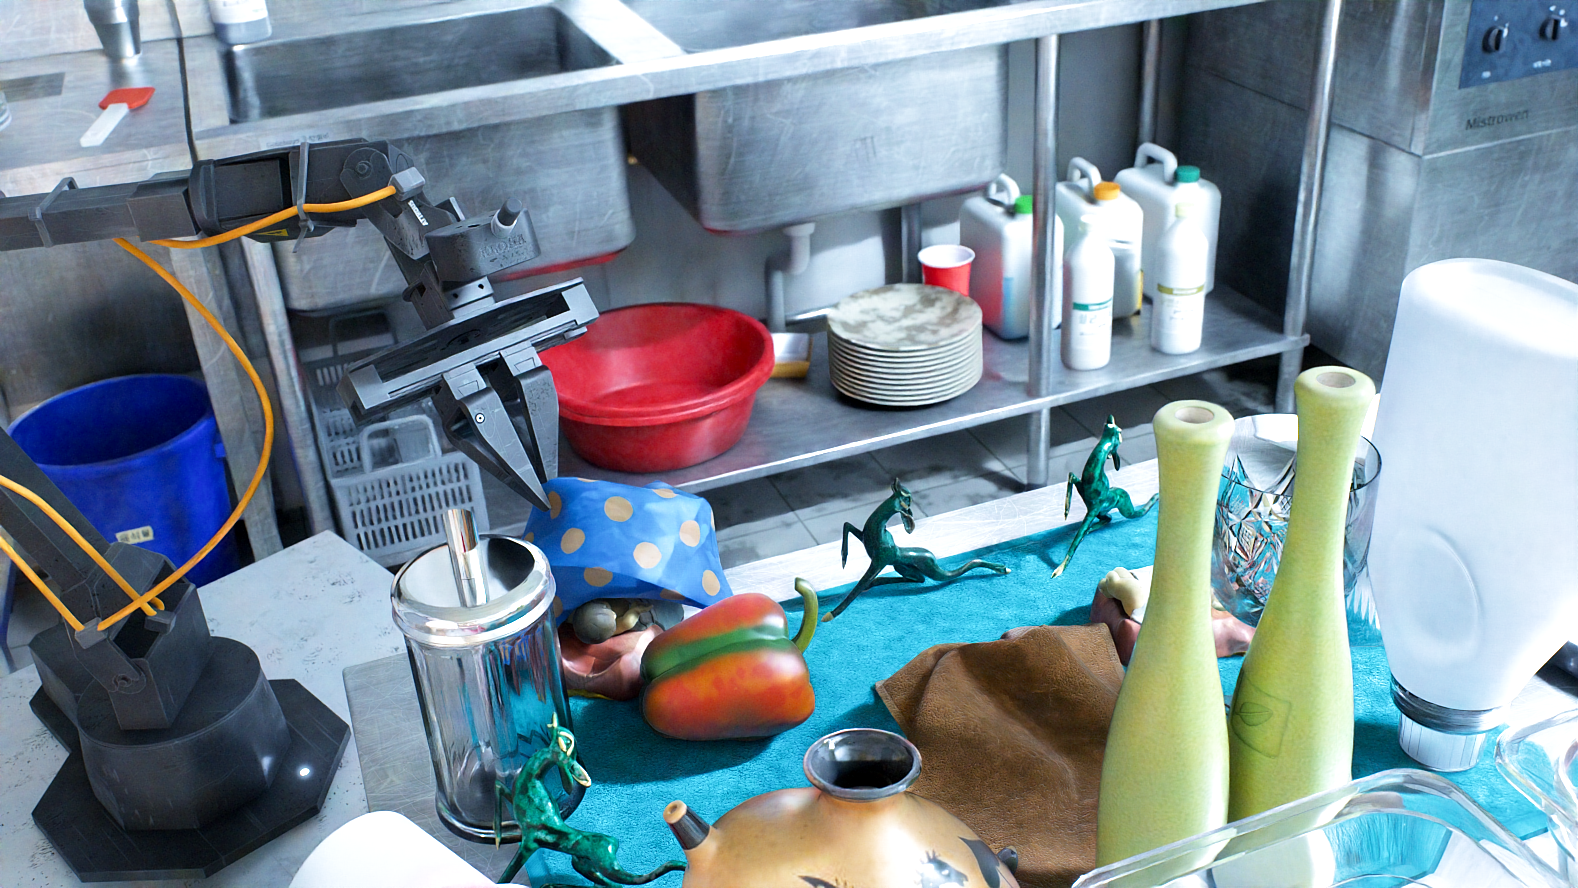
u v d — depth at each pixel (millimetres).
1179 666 570
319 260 1999
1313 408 546
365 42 2304
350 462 2234
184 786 1024
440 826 759
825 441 2428
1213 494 541
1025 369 2611
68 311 2443
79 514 1012
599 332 2565
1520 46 2350
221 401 2009
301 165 851
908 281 2918
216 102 1976
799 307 2932
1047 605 887
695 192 2187
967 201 2743
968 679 769
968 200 2747
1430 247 2470
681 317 2584
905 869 596
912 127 2227
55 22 2239
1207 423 527
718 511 2642
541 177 2057
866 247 2926
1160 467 542
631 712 822
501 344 858
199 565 2376
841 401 2546
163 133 1864
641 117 2384
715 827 628
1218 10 2784
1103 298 2532
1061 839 714
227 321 2487
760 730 762
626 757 790
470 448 864
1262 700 607
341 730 1124
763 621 768
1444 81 2328
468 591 688
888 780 616
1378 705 792
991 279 2695
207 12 2301
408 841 646
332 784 1085
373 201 833
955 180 2292
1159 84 3003
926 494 2653
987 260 2692
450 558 698
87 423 2451
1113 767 602
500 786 716
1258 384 2942
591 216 2108
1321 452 555
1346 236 2590
